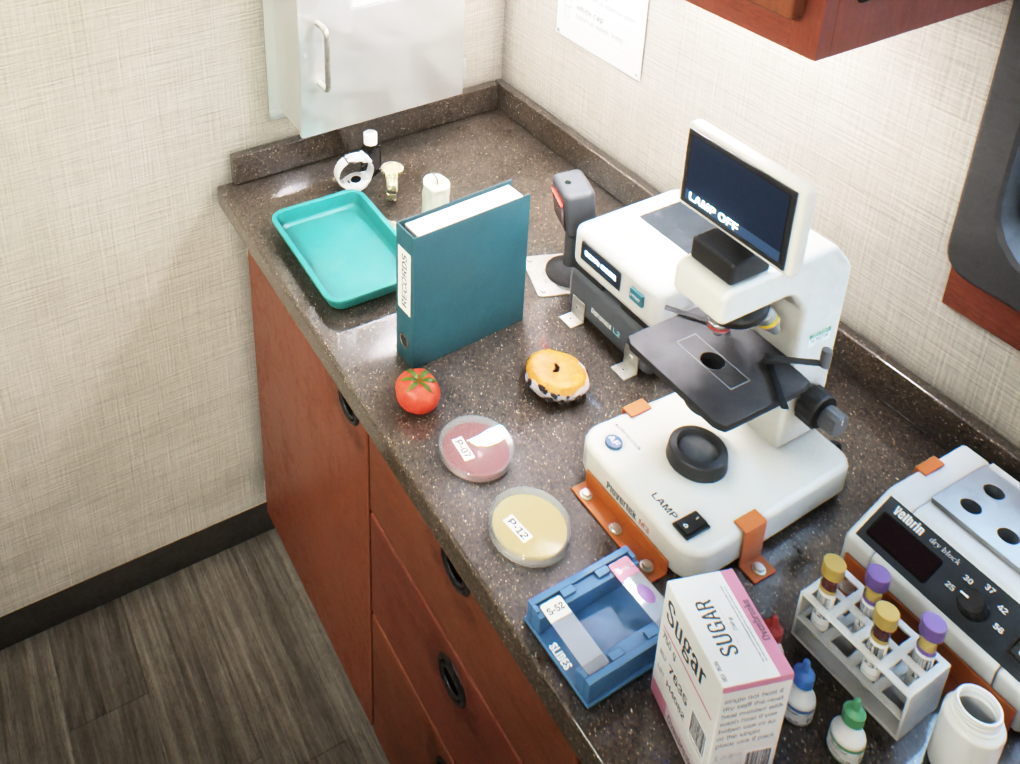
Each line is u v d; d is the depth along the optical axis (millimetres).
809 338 1069
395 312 1432
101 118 1602
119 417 1835
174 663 1870
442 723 1332
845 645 969
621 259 1302
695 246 1012
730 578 883
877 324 1257
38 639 1921
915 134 1156
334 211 1659
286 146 1763
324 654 1876
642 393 1277
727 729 821
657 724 913
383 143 1857
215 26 1637
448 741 1324
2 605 1869
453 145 1842
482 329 1371
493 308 1368
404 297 1301
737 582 879
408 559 1327
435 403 1245
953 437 1166
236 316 1876
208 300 1832
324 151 1805
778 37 920
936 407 1179
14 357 1688
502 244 1331
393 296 1464
